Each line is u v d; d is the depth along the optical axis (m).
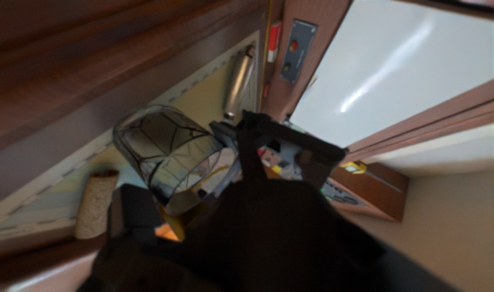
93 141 0.098
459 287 0.289
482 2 0.083
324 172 0.058
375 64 0.150
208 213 0.051
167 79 0.117
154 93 0.114
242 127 0.298
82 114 0.085
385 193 0.506
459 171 0.404
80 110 0.083
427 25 0.110
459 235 0.334
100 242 0.144
